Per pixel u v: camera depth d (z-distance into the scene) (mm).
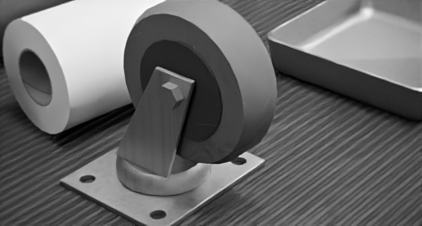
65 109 662
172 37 571
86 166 652
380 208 615
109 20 676
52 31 655
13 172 654
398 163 658
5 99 737
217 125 574
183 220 606
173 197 621
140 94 609
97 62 663
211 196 621
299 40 791
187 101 575
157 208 611
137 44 593
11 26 681
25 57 690
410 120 706
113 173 644
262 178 645
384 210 614
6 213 615
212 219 607
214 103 567
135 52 597
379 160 662
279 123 704
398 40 805
